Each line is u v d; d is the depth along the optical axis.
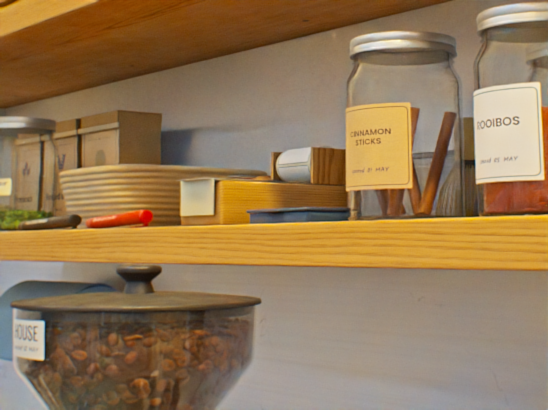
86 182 1.258
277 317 1.315
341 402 1.208
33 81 1.709
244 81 1.448
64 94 1.865
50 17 1.237
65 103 1.858
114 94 1.725
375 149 0.819
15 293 1.623
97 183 1.235
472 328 1.071
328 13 1.219
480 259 0.693
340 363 1.217
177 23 1.269
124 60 1.520
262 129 1.404
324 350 1.240
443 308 1.105
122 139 1.439
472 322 1.072
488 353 1.052
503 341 1.039
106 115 1.463
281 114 1.376
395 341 1.153
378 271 1.186
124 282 1.609
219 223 0.961
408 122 0.816
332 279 1.244
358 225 0.787
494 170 0.729
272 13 1.217
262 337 1.333
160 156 1.472
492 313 1.054
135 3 1.162
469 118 0.920
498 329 1.046
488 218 0.692
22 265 1.888
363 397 1.181
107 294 0.796
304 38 1.357
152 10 1.197
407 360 1.136
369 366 1.180
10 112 2.033
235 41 1.383
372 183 0.816
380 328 1.173
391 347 1.157
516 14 0.739
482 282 1.068
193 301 0.752
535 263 0.658
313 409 1.243
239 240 0.900
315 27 1.297
